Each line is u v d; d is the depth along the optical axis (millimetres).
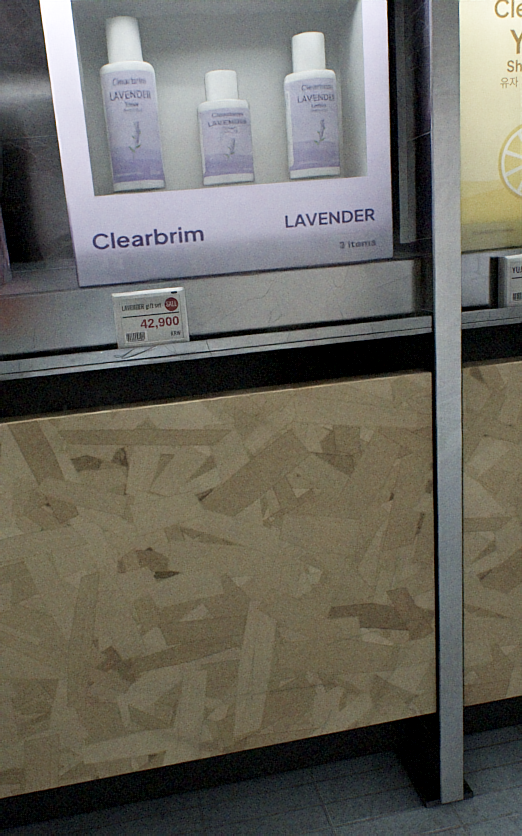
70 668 503
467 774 622
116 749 524
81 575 489
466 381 508
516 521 541
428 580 539
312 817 591
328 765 645
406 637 547
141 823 599
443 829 569
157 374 863
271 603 520
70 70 446
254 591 515
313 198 491
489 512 535
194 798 620
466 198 510
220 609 514
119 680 512
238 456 490
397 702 559
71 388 849
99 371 850
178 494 488
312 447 498
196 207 478
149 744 528
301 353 782
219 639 519
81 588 491
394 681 554
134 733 524
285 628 526
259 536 506
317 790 618
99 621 499
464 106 495
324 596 526
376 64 479
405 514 523
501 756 639
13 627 489
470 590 548
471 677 566
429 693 562
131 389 862
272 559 512
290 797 613
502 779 613
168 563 498
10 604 485
